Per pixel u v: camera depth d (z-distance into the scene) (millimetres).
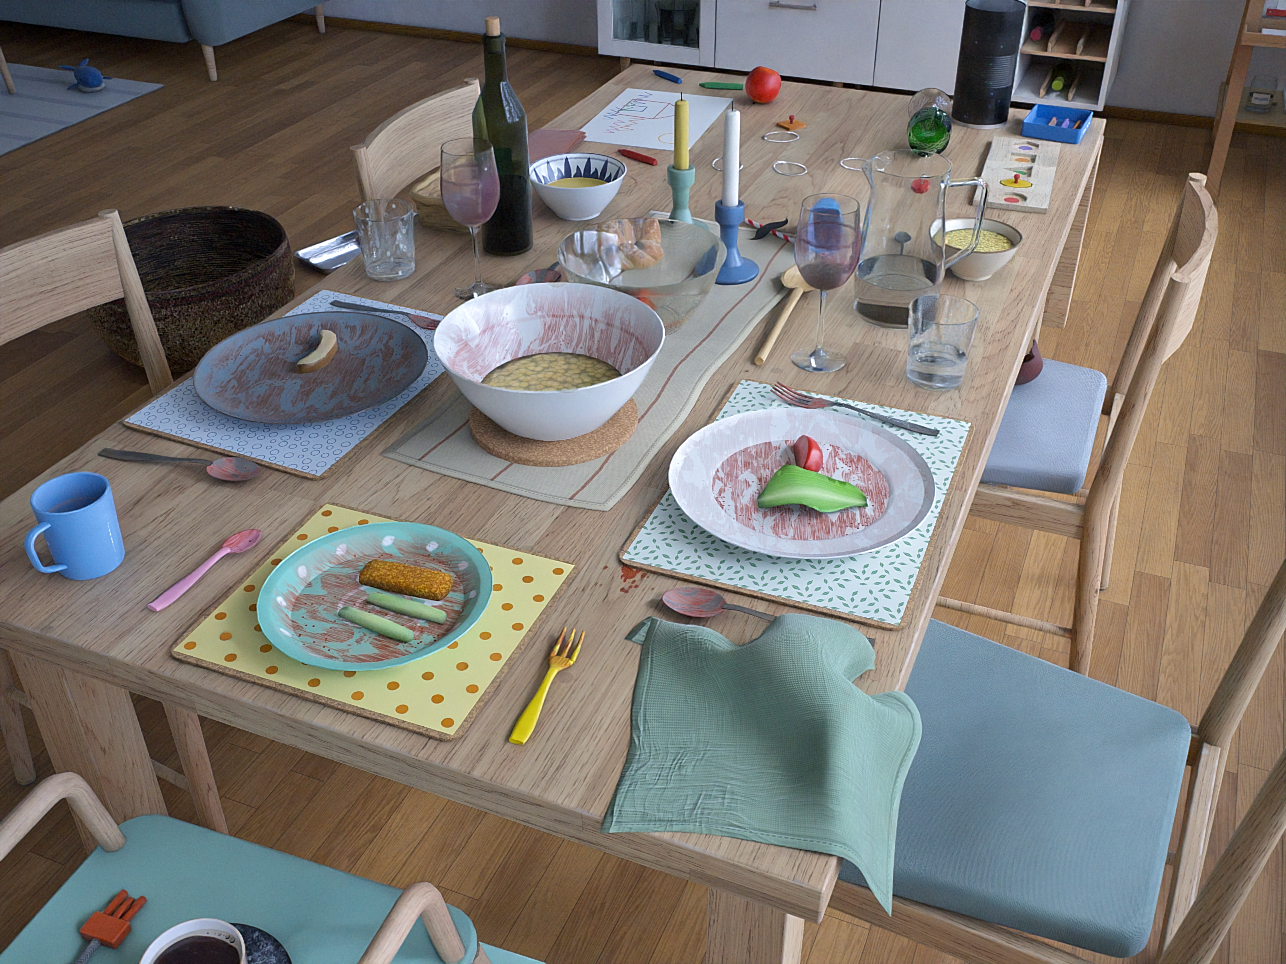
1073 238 2411
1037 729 1425
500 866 1845
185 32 4878
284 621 1127
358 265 1778
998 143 2143
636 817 960
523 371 1433
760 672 1027
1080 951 1722
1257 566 2412
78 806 1111
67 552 1179
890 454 1336
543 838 1886
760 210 1933
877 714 1010
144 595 1182
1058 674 1498
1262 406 2895
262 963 1064
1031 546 2467
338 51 5288
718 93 2404
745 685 1044
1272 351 3109
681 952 1725
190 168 4179
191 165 4202
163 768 1728
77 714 1326
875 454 1340
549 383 1409
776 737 1016
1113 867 1268
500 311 1457
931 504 1250
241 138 4416
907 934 1301
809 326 1619
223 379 1482
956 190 1995
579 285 1466
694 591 1171
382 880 1826
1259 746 2031
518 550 1229
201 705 1098
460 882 1822
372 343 1558
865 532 1227
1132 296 3362
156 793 1475
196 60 5193
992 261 1683
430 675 1084
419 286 1722
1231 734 1448
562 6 5148
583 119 2285
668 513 1277
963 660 1520
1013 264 1769
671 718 1045
